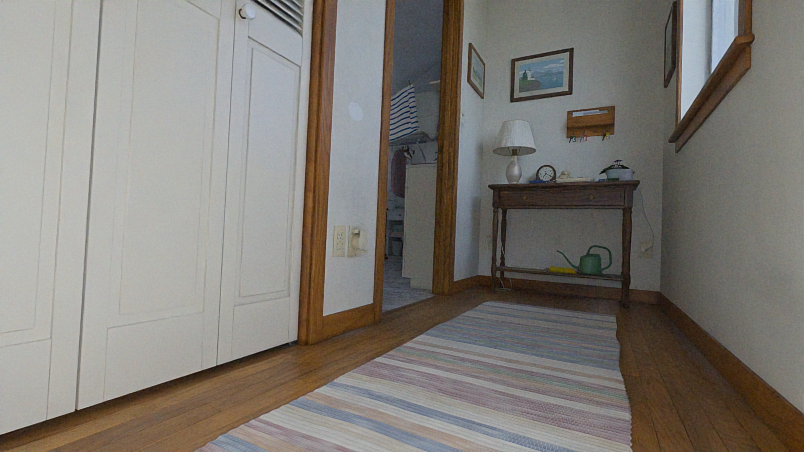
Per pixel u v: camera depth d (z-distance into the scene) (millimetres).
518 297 2426
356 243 1424
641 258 2427
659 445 712
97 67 739
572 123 2593
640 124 2460
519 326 1604
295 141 1221
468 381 971
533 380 996
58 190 692
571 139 2659
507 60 2905
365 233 1454
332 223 1338
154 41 828
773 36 853
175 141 874
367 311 1532
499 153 2794
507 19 2919
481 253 2941
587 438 714
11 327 638
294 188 1216
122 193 785
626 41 2519
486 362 1124
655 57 2436
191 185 911
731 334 1071
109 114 753
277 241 1157
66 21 697
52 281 688
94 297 738
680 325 1683
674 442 722
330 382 928
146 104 817
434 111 5207
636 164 2462
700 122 1433
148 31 817
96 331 743
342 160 1380
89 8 720
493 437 704
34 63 655
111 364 767
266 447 642
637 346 1386
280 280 1172
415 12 3401
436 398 861
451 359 1139
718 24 1780
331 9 1282
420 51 4121
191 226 913
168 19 853
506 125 2609
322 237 1269
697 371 1137
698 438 741
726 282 1125
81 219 717
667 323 1813
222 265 987
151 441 654
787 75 782
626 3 2529
